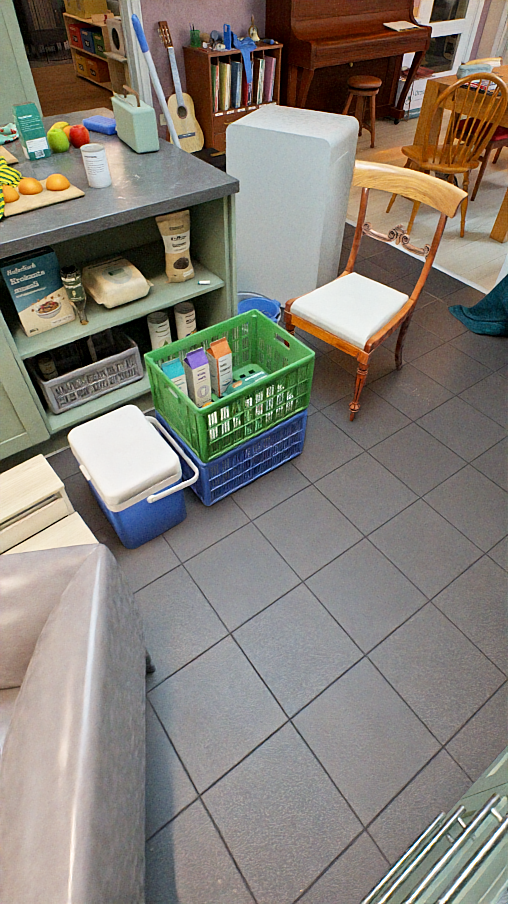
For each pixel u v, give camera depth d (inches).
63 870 23.93
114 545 68.28
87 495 74.03
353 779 50.15
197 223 76.04
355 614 61.86
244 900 43.99
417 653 58.68
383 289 80.08
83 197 60.94
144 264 80.62
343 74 177.95
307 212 91.07
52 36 277.32
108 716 30.42
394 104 200.21
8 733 31.16
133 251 83.63
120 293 69.40
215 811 48.30
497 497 74.33
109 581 35.31
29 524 61.03
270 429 69.50
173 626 60.66
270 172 89.29
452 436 82.85
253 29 157.53
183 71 159.34
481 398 89.34
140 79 153.37
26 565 35.09
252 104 165.96
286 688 55.95
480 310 104.44
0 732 36.23
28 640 34.97
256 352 76.91
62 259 78.43
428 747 52.11
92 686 29.68
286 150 85.35
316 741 52.41
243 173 91.83
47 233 54.79
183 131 160.95
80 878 23.85
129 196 61.25
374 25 171.32
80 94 230.57
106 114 85.17
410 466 78.33
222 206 68.27
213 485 73.10
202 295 85.68
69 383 80.62
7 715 37.20
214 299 82.63
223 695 55.40
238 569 65.94
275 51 159.79
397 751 51.84
